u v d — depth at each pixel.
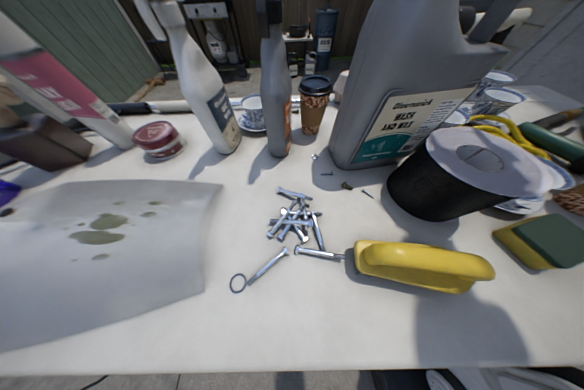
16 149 0.287
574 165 0.288
